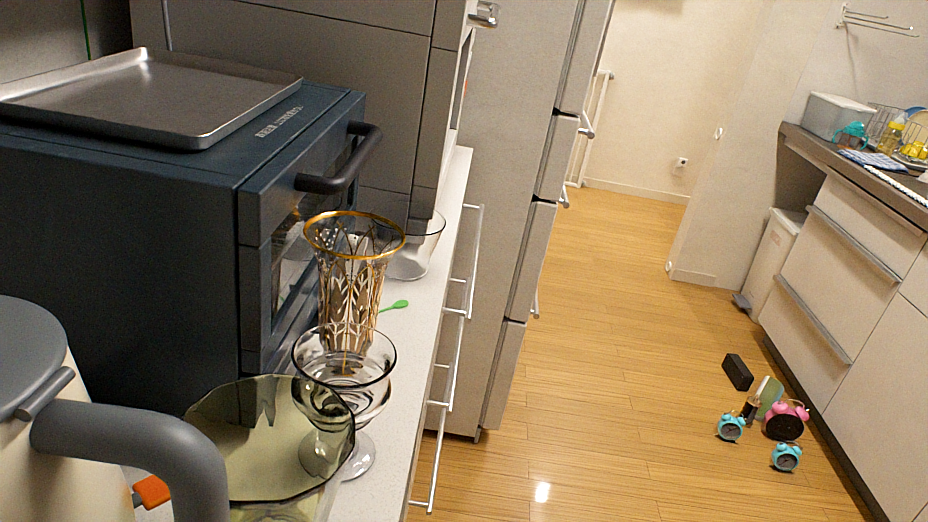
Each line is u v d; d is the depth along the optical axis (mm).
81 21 661
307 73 701
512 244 1408
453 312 823
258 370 440
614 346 2320
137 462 244
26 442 242
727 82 3589
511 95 1242
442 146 735
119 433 243
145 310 419
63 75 484
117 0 717
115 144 397
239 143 439
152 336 430
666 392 2117
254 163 410
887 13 2314
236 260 397
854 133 2186
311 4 664
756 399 1993
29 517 249
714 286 2948
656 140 3786
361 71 696
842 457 1927
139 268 402
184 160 394
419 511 1500
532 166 1313
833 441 1985
